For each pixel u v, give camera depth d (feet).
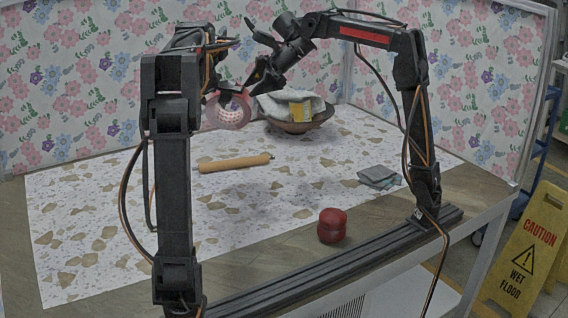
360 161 4.460
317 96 5.045
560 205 4.993
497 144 4.149
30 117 3.886
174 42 2.146
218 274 2.900
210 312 2.452
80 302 2.550
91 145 4.401
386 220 3.518
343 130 5.179
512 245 5.447
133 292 2.689
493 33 3.849
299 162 4.409
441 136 4.806
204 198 3.759
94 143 4.412
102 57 4.081
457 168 4.373
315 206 3.688
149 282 2.788
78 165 4.234
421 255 3.330
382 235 3.174
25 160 4.022
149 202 2.187
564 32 10.904
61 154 4.241
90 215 3.447
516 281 5.333
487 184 4.073
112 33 4.033
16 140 3.883
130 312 2.524
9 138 3.828
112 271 2.851
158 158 2.066
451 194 3.897
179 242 2.134
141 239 3.201
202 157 4.461
